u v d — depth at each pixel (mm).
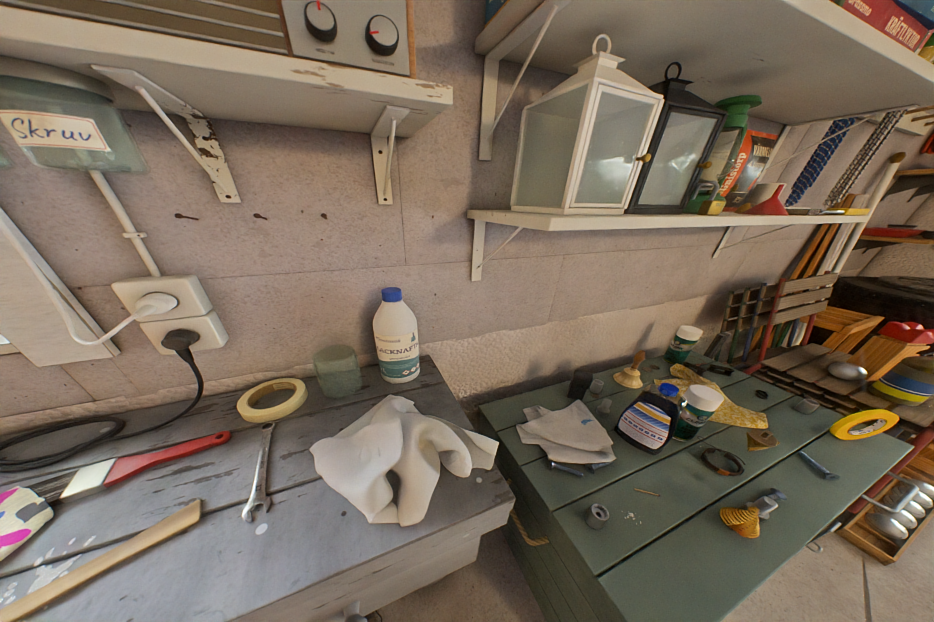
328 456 371
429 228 529
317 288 509
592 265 751
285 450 422
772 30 344
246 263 447
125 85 238
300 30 239
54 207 340
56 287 366
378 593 382
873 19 371
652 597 398
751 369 987
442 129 451
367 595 371
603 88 320
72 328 334
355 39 254
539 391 823
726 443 657
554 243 662
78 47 185
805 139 809
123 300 386
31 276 350
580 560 447
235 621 255
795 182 833
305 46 245
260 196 409
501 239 601
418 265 561
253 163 387
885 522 833
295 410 501
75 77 220
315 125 372
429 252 555
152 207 372
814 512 512
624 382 856
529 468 586
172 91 259
